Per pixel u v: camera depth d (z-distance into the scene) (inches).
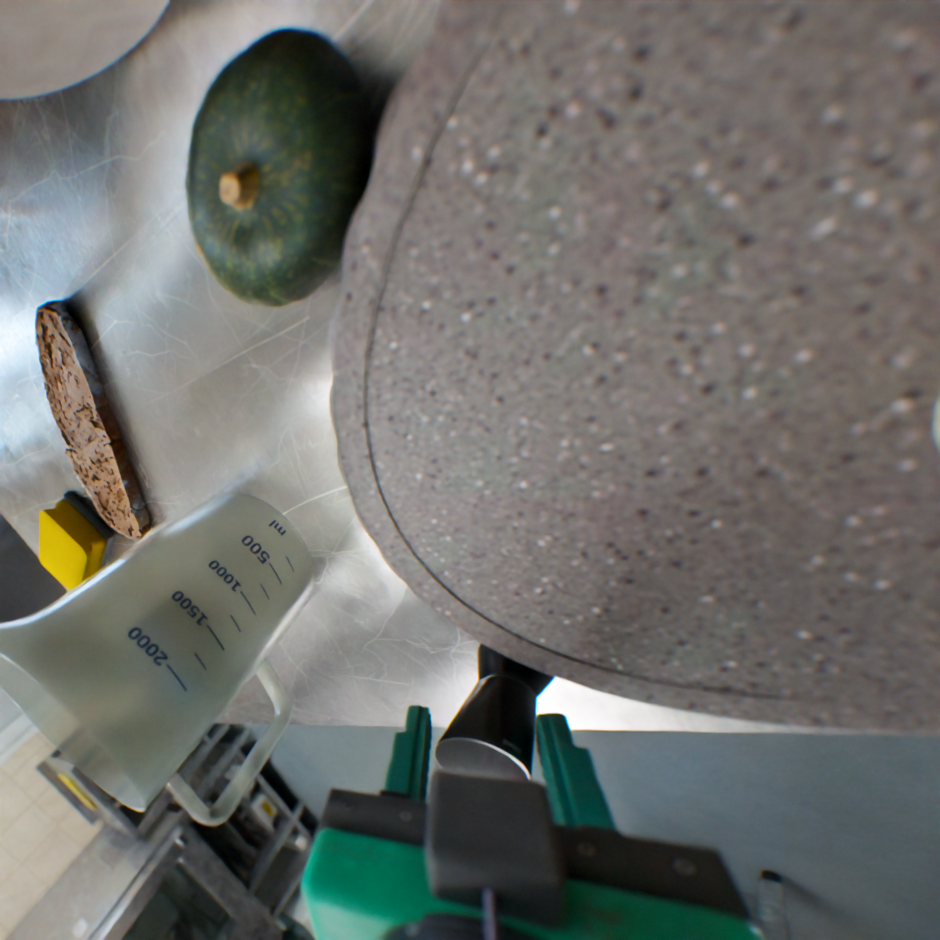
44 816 99.75
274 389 9.39
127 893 76.81
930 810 32.91
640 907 4.35
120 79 7.54
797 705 5.68
